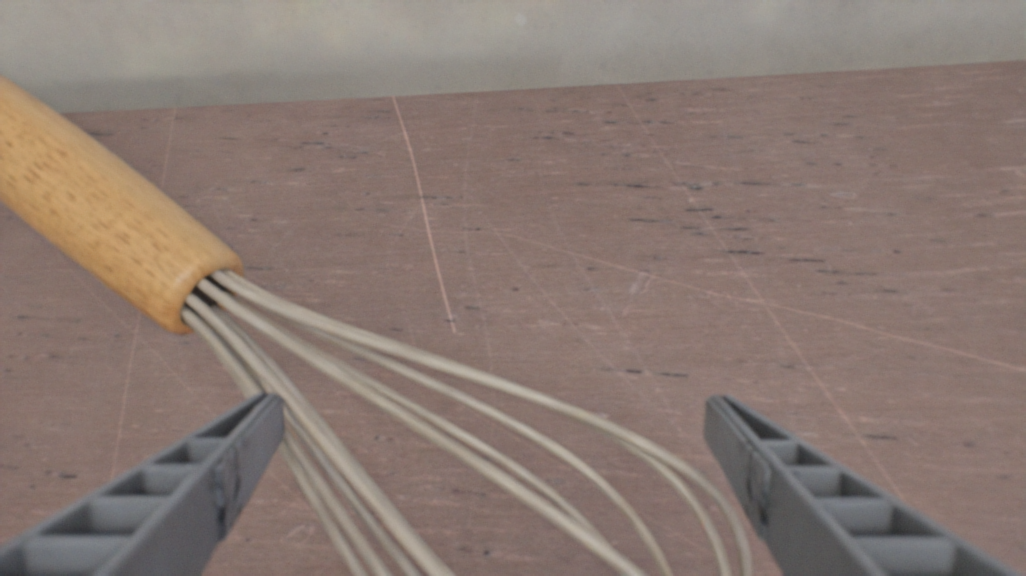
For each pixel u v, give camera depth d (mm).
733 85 458
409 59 529
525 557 306
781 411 330
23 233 458
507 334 371
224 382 375
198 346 391
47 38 535
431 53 524
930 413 321
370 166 455
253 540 325
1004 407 319
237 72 546
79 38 533
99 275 184
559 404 164
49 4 514
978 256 364
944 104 426
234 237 434
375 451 343
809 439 321
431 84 543
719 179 414
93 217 181
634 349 357
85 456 360
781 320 357
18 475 359
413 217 426
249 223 439
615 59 518
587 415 163
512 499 321
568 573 301
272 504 334
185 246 180
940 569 102
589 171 430
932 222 380
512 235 409
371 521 182
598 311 373
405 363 369
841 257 374
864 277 365
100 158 191
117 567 94
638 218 405
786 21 490
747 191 407
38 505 348
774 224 391
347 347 188
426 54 525
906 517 110
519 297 384
